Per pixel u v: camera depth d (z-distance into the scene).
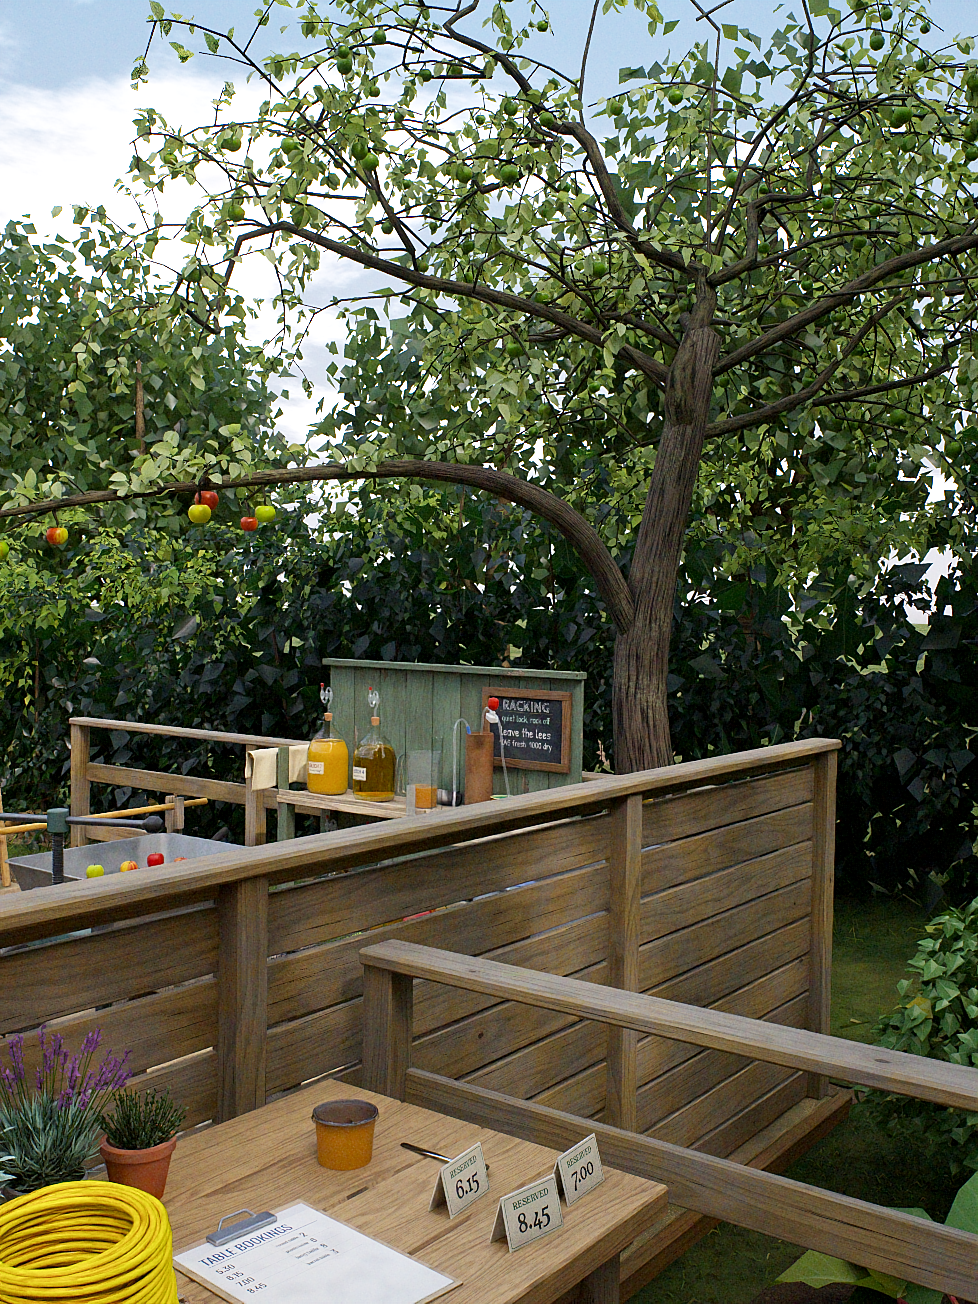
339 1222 1.760
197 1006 2.199
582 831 3.162
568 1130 2.206
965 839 6.593
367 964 2.390
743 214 5.486
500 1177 1.912
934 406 5.272
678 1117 3.619
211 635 9.000
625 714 5.125
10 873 7.027
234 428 3.977
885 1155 4.046
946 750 5.989
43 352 26.341
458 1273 1.639
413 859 2.652
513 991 2.192
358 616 8.131
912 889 7.063
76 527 8.871
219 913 2.230
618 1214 1.803
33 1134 1.698
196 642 8.296
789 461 18.537
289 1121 2.103
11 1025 1.913
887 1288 2.957
